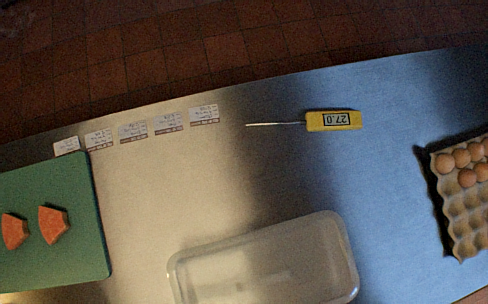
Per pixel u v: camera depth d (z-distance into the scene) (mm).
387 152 691
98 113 1569
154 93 1595
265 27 1683
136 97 1589
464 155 636
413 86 725
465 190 651
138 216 651
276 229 654
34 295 607
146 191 662
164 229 648
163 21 1677
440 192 654
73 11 1685
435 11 1755
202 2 1706
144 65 1624
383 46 1685
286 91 712
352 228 657
